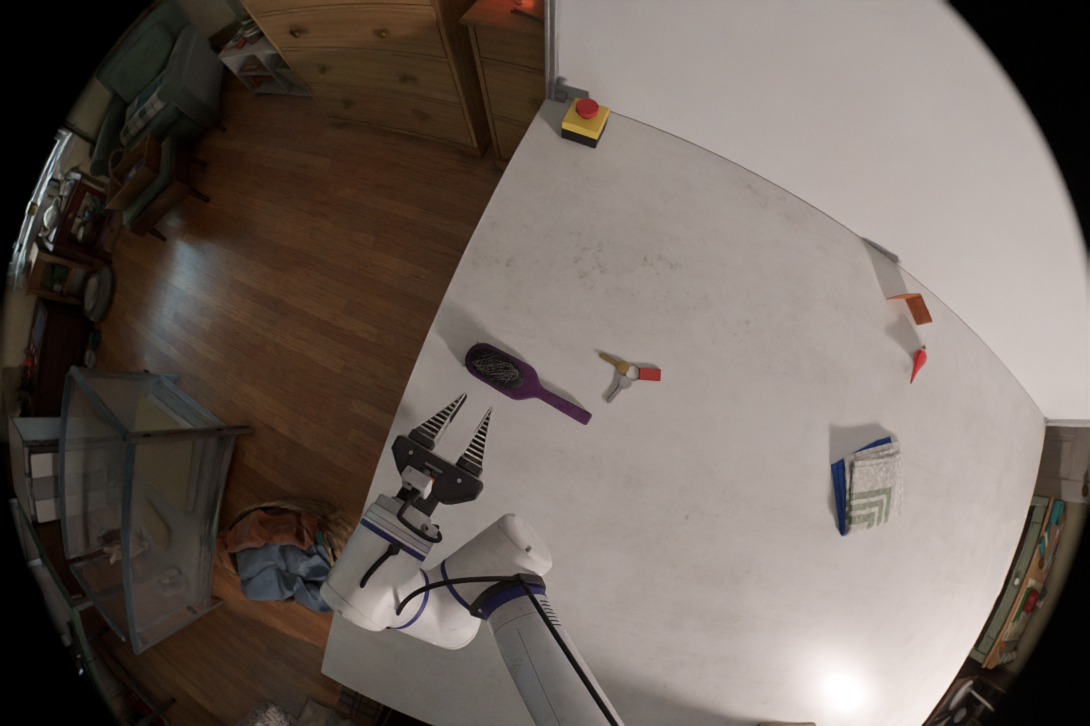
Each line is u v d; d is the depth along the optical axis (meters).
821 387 0.684
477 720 0.659
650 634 0.667
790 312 0.688
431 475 0.550
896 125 0.384
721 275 0.690
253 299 1.554
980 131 0.264
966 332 0.689
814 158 0.568
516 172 0.697
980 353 0.687
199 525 1.270
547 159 0.698
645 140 0.700
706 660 0.665
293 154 1.580
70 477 0.885
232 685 1.478
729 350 0.686
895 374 0.685
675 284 0.690
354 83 1.198
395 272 1.556
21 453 0.652
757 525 0.675
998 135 0.237
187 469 1.143
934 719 0.743
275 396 1.539
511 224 0.693
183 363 1.544
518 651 0.413
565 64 0.606
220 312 1.552
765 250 0.692
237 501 1.521
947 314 0.690
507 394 0.669
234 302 1.554
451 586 0.508
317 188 1.572
